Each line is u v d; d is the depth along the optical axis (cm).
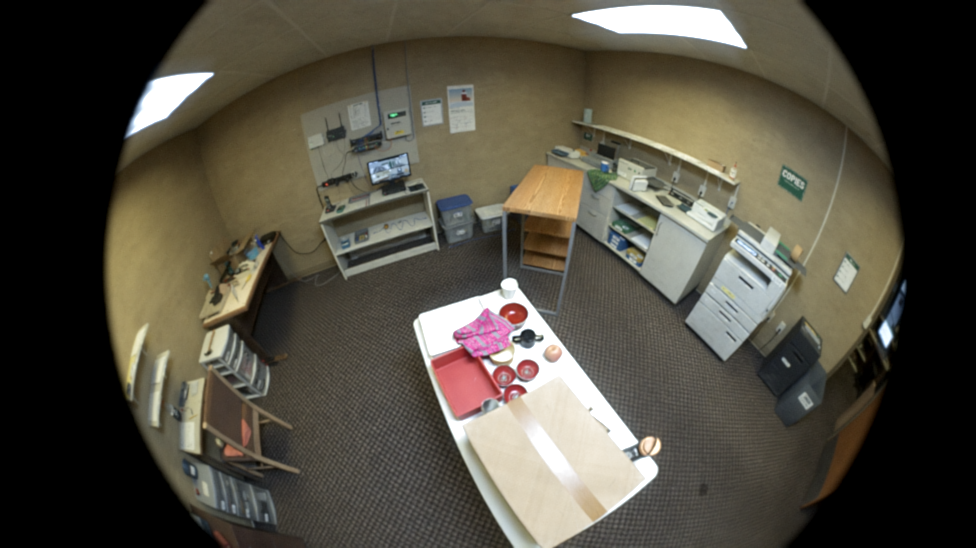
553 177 213.4
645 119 227.3
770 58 45.9
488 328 113.0
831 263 74.3
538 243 261.1
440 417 149.4
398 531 80.9
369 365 177.5
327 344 188.8
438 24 138.8
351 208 221.1
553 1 94.6
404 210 287.4
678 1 49.5
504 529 51.7
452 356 103.5
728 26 46.0
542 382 98.8
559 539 35.4
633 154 264.7
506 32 183.5
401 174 240.2
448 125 250.3
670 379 161.0
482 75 228.3
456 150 273.1
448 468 121.3
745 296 131.9
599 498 43.9
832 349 67.6
